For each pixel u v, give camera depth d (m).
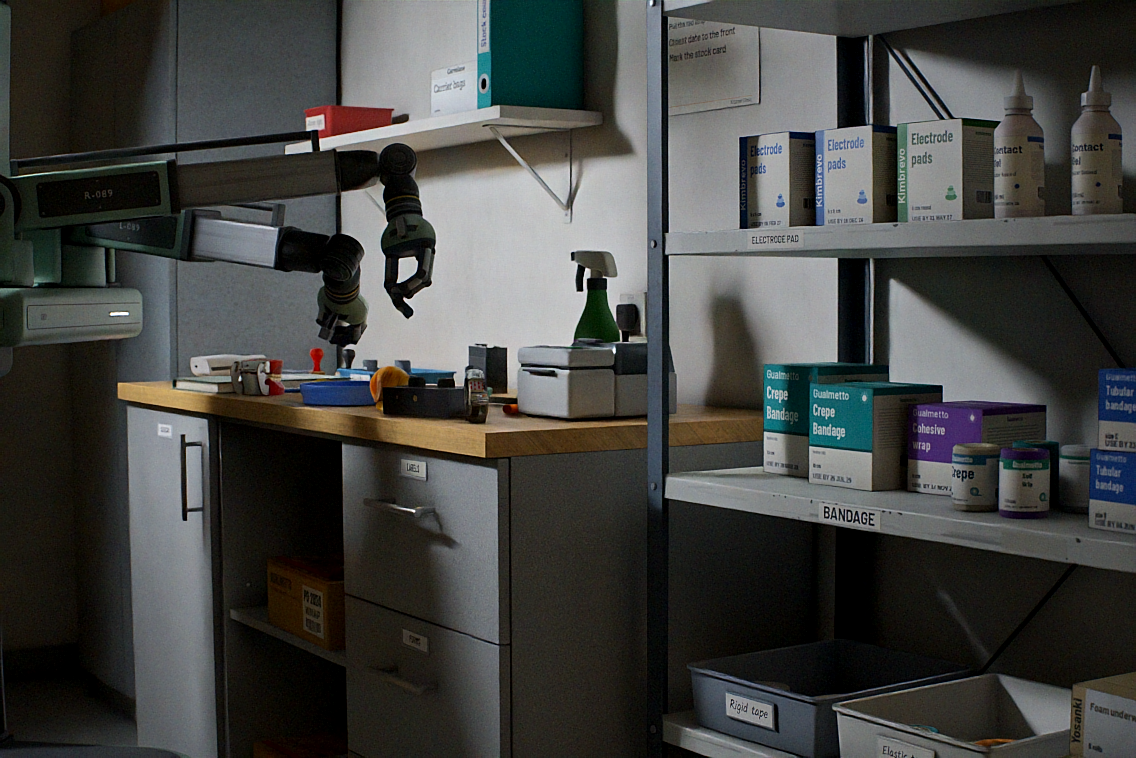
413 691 2.521
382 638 2.698
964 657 2.440
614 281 3.158
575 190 3.257
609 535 2.484
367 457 2.720
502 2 3.094
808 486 2.233
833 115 2.642
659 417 2.363
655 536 2.380
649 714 2.404
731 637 2.614
